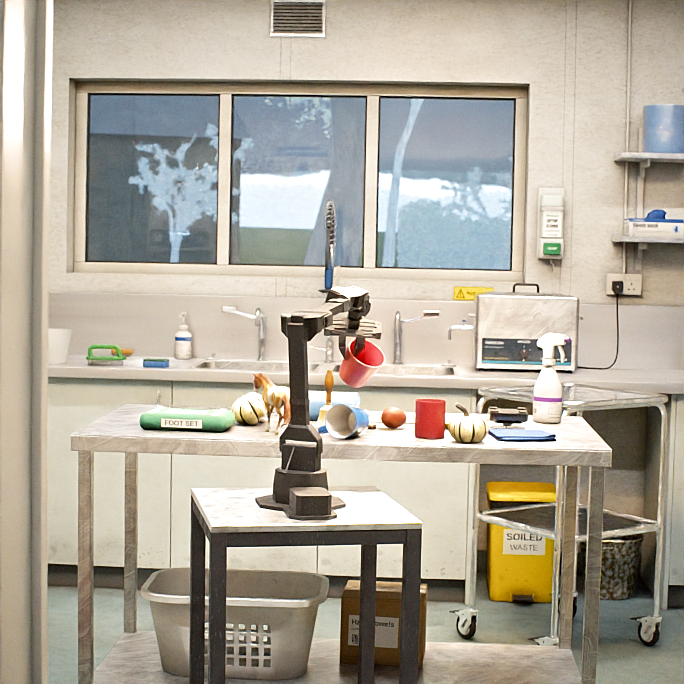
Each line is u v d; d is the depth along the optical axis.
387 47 6.046
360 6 6.044
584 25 5.983
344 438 3.706
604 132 6.002
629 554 5.659
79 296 6.183
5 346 1.557
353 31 6.052
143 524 5.647
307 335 3.303
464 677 3.964
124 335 6.179
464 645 4.289
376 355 3.808
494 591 5.634
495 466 6.113
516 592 5.625
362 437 3.732
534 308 5.751
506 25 6.006
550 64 6.002
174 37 6.106
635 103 5.986
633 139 5.995
